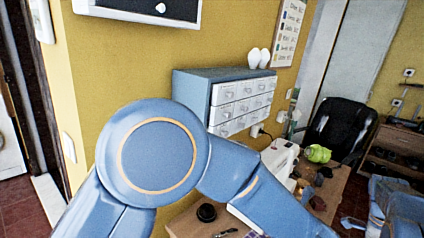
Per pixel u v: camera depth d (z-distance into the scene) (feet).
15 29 5.197
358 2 6.642
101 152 0.482
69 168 2.335
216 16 2.388
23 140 6.388
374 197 1.643
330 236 0.947
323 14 7.196
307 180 3.990
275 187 0.760
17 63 5.490
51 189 6.205
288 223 0.821
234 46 2.849
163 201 0.554
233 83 2.055
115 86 1.748
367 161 9.530
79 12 1.297
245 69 2.742
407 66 7.978
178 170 0.550
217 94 1.922
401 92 8.262
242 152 0.685
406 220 0.872
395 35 8.006
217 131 2.142
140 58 1.837
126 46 1.706
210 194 0.654
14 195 5.976
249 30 2.998
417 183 7.843
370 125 5.840
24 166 6.766
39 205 5.740
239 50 2.974
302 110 8.435
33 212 5.513
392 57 8.206
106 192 0.519
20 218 5.309
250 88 2.241
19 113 5.770
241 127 2.406
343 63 7.286
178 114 0.543
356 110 6.063
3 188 6.178
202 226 2.778
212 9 2.303
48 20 1.451
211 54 2.542
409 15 7.636
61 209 5.576
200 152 0.580
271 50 3.687
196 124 0.566
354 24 6.836
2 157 6.252
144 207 0.541
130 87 1.858
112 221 0.530
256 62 2.771
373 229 1.714
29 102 5.958
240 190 0.716
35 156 6.414
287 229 0.826
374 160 9.339
